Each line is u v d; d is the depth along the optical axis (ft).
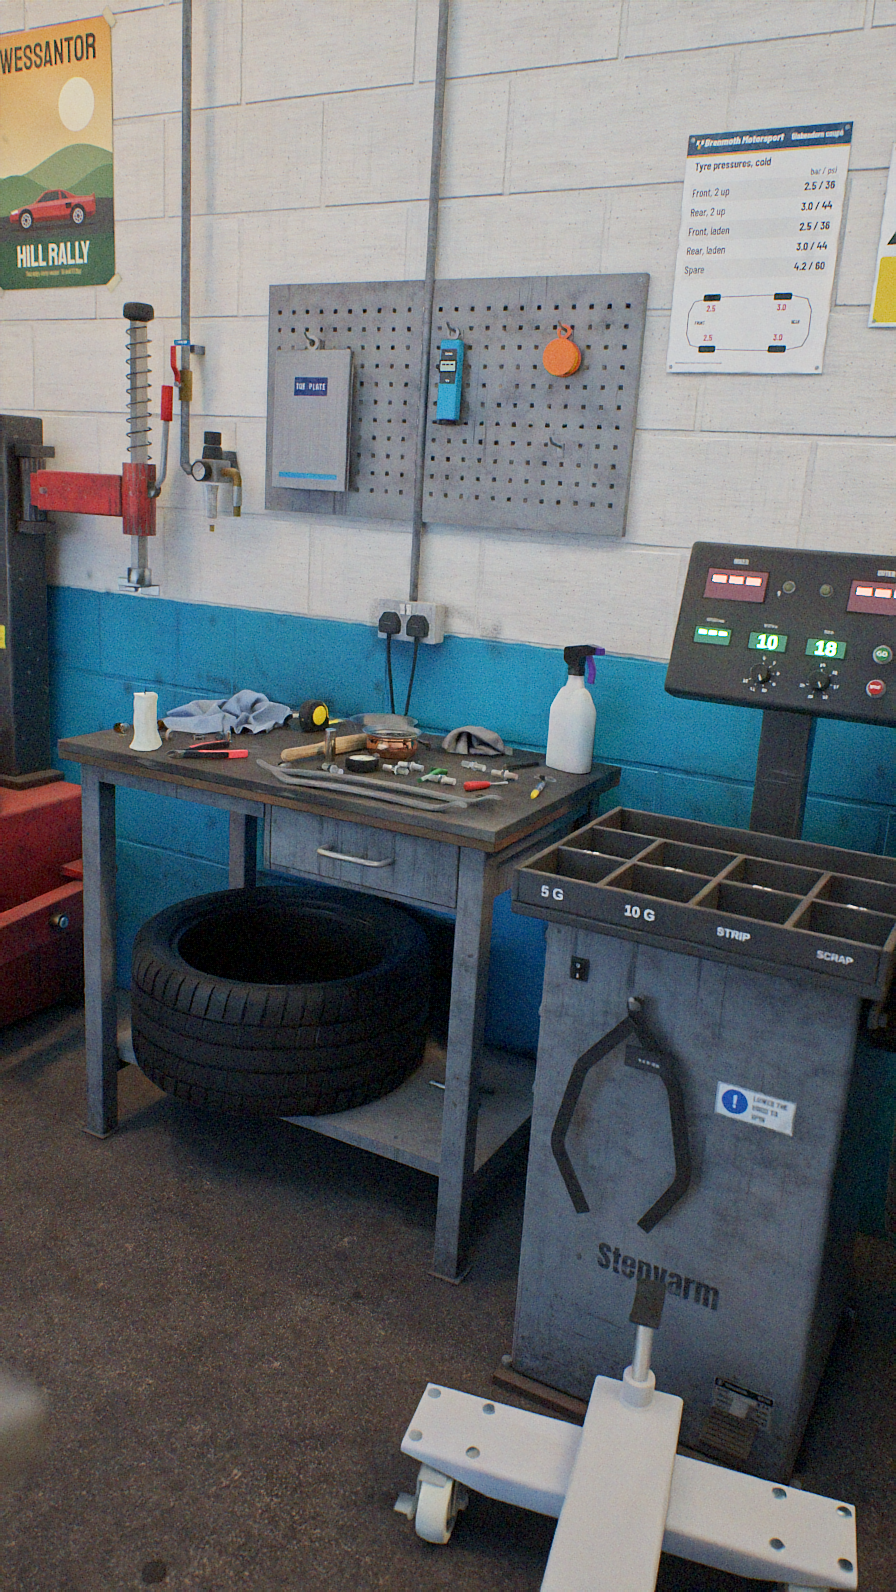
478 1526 5.519
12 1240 7.346
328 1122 7.680
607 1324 6.045
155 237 9.225
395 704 8.950
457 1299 7.052
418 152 8.038
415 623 8.473
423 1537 5.328
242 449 9.196
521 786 7.340
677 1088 5.519
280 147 8.547
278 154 8.565
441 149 7.954
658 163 7.291
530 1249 6.192
